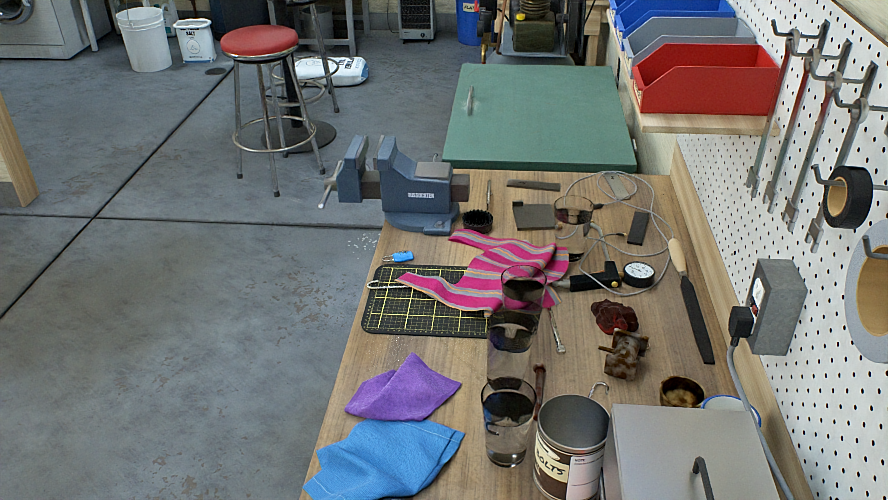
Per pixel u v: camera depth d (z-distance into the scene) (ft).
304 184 12.158
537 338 4.343
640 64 3.863
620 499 2.706
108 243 10.777
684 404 3.877
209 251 10.556
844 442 2.722
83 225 11.207
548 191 5.790
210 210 11.512
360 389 3.997
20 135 13.950
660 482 2.714
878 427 2.481
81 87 15.946
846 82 2.643
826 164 2.975
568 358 4.195
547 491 3.388
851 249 2.728
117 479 7.238
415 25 17.805
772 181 3.183
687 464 2.780
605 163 6.263
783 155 3.076
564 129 6.840
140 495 7.076
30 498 7.069
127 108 14.941
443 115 14.377
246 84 15.923
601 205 5.535
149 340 8.961
